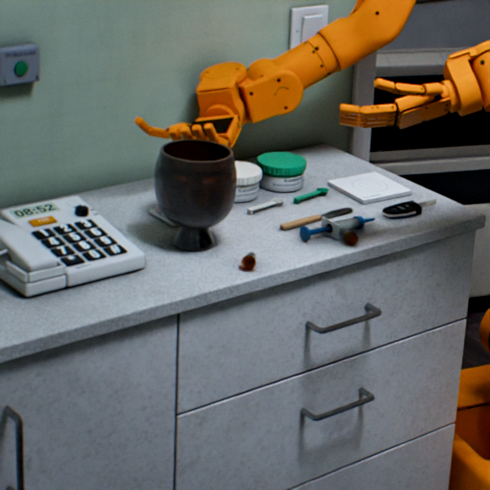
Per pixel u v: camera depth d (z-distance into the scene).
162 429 2.165
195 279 2.157
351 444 2.489
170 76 2.501
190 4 2.480
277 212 2.443
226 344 2.200
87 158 2.436
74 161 2.420
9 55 2.244
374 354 2.452
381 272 2.395
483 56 2.225
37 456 2.016
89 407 2.052
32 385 1.969
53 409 2.008
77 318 1.999
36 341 1.936
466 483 2.738
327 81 2.765
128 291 2.096
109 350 2.043
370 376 2.464
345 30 2.543
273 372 2.293
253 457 2.326
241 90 2.479
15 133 2.323
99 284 2.109
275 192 2.531
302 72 2.527
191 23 2.495
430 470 2.675
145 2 2.414
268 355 2.272
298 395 2.352
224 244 2.292
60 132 2.382
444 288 2.526
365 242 2.355
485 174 4.429
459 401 2.927
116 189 2.472
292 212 2.449
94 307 2.037
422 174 4.329
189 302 2.105
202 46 2.528
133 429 2.125
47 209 2.214
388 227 2.426
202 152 2.283
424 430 2.622
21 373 1.949
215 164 2.187
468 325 4.141
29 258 2.042
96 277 2.111
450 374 2.621
